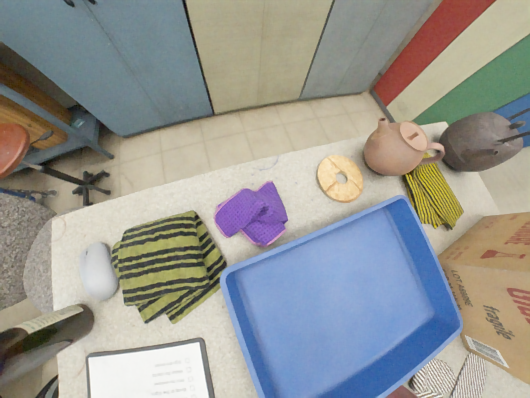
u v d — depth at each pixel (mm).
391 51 1080
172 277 215
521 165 879
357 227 285
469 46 750
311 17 762
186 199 278
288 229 278
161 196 276
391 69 1261
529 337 164
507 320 178
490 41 682
